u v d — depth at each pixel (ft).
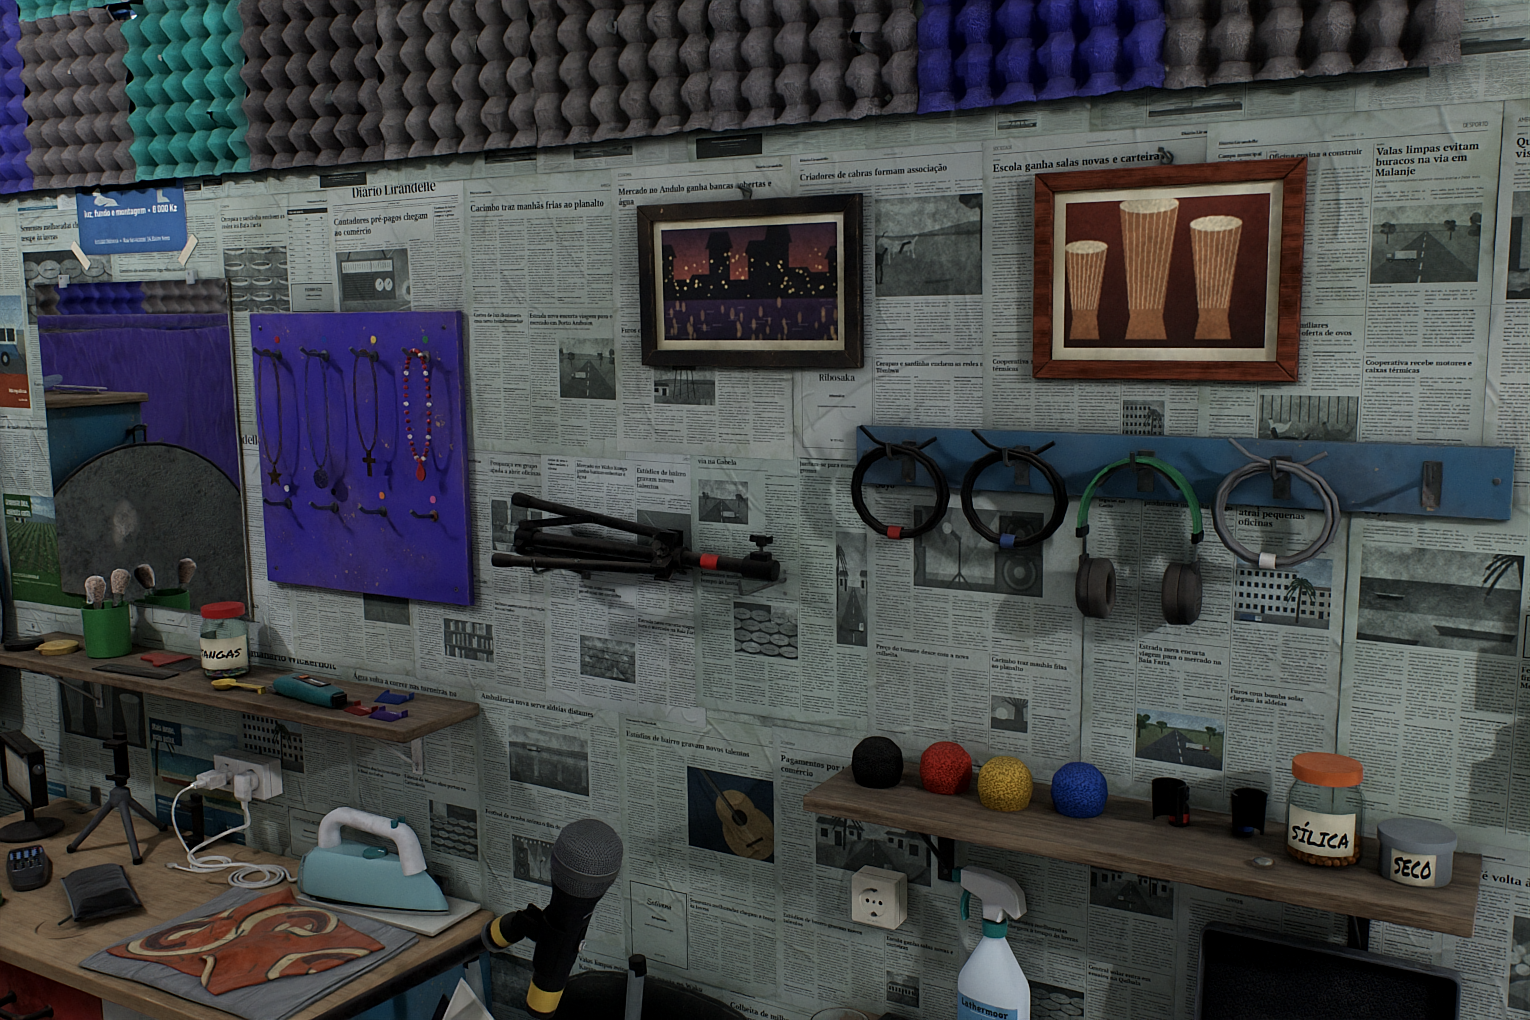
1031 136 5.306
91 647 8.157
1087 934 5.636
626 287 6.336
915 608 5.824
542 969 3.351
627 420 6.437
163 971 6.612
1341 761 4.800
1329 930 5.153
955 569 5.710
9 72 8.176
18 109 8.207
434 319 6.886
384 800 7.608
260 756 8.047
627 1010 5.980
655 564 6.159
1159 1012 5.532
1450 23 4.460
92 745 8.901
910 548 5.797
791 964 6.394
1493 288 4.598
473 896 7.369
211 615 7.592
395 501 7.191
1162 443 5.167
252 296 7.589
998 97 5.262
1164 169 5.020
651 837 6.703
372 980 6.564
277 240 7.429
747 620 6.257
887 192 5.633
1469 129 4.571
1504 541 4.684
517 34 6.289
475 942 3.499
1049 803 5.418
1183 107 5.009
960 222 5.496
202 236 7.726
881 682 5.956
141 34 7.623
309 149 7.123
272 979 6.525
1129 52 4.973
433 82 6.560
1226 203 4.961
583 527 6.655
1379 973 4.931
